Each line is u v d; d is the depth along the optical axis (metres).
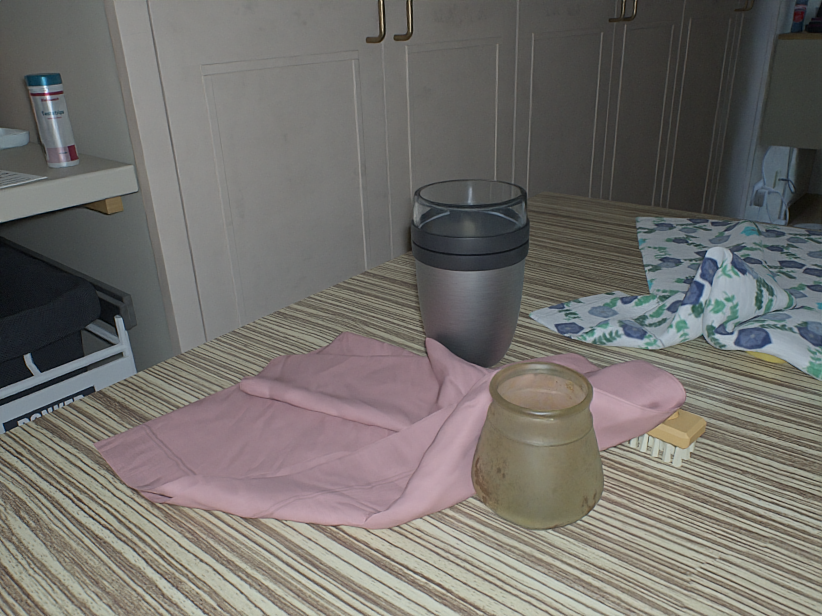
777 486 0.475
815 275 0.816
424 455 0.463
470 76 1.164
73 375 0.894
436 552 0.428
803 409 0.562
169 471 0.510
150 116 0.751
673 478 0.487
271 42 0.846
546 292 0.807
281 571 0.418
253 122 0.854
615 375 0.518
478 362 0.629
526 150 1.358
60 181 0.713
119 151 0.809
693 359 0.646
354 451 0.523
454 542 0.436
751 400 0.577
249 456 0.524
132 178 0.772
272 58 0.849
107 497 0.488
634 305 0.739
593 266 0.881
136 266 0.881
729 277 0.637
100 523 0.464
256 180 0.879
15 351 0.779
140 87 0.735
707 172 2.239
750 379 0.609
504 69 1.234
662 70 1.766
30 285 0.938
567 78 1.411
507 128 1.288
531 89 1.314
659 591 0.394
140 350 0.962
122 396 0.618
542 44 1.309
